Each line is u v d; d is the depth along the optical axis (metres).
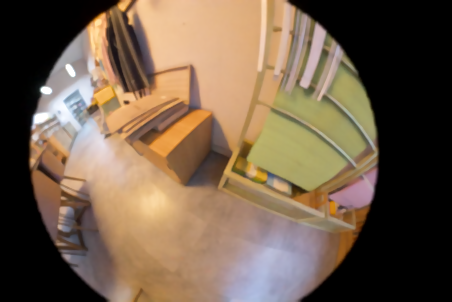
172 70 0.434
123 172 0.729
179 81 0.472
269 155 0.399
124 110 0.390
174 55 0.346
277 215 0.471
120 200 0.552
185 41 0.257
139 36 0.230
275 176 0.559
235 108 0.470
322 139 0.182
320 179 0.252
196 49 0.286
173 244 0.402
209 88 0.452
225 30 0.163
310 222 0.294
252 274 0.229
